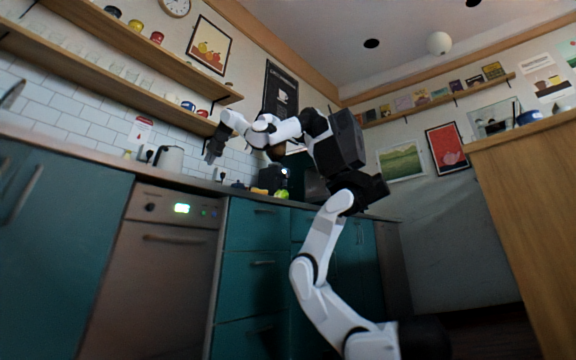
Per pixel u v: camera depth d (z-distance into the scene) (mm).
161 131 1626
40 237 636
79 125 1247
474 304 2231
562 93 2979
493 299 2196
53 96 1197
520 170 1055
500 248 2405
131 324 724
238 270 1096
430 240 2706
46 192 688
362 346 853
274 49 3272
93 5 1357
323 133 1432
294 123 1336
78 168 780
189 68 1794
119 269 766
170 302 840
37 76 1169
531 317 779
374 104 4076
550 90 3062
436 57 3997
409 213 2962
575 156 993
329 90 4164
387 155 3499
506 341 1500
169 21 2051
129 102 1479
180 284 894
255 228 1278
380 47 3839
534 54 3412
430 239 2712
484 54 3749
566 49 3246
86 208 753
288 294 1256
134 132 1474
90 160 814
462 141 3179
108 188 829
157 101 1495
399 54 4008
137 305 760
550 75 3161
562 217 901
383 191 1243
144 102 1492
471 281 2345
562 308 759
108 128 1362
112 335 675
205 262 1010
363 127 3824
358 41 3693
